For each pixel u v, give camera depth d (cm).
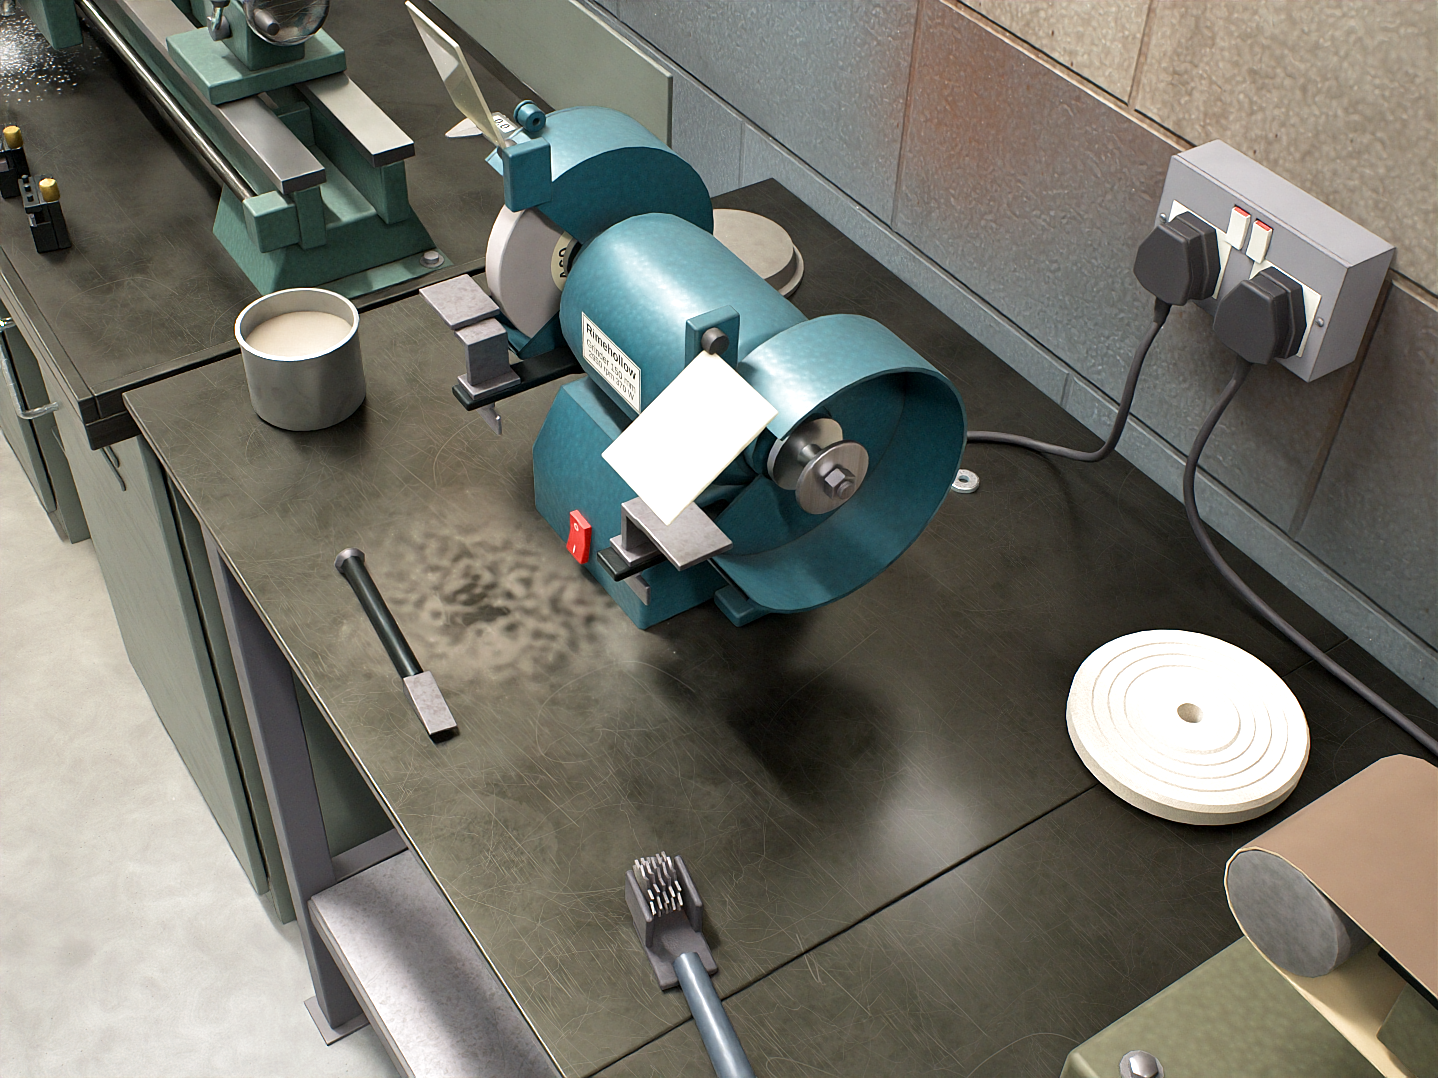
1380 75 96.3
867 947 93.9
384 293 147.1
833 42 140.1
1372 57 96.4
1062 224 124.4
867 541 106.4
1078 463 124.9
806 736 104.9
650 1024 89.9
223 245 155.9
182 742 198.5
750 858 98.0
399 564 114.8
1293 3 99.6
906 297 139.7
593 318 105.9
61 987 188.5
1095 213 120.9
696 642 110.4
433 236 158.2
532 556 115.8
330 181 153.6
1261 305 100.8
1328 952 73.6
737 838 99.0
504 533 117.4
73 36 172.9
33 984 188.7
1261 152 105.9
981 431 126.2
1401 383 103.3
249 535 116.4
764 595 101.8
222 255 154.9
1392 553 108.9
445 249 156.7
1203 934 95.2
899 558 116.8
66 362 138.6
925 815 100.7
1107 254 121.4
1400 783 77.1
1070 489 122.7
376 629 109.1
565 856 97.7
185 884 199.1
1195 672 107.3
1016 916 95.7
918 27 130.0
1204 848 99.6
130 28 169.4
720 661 109.3
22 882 198.5
